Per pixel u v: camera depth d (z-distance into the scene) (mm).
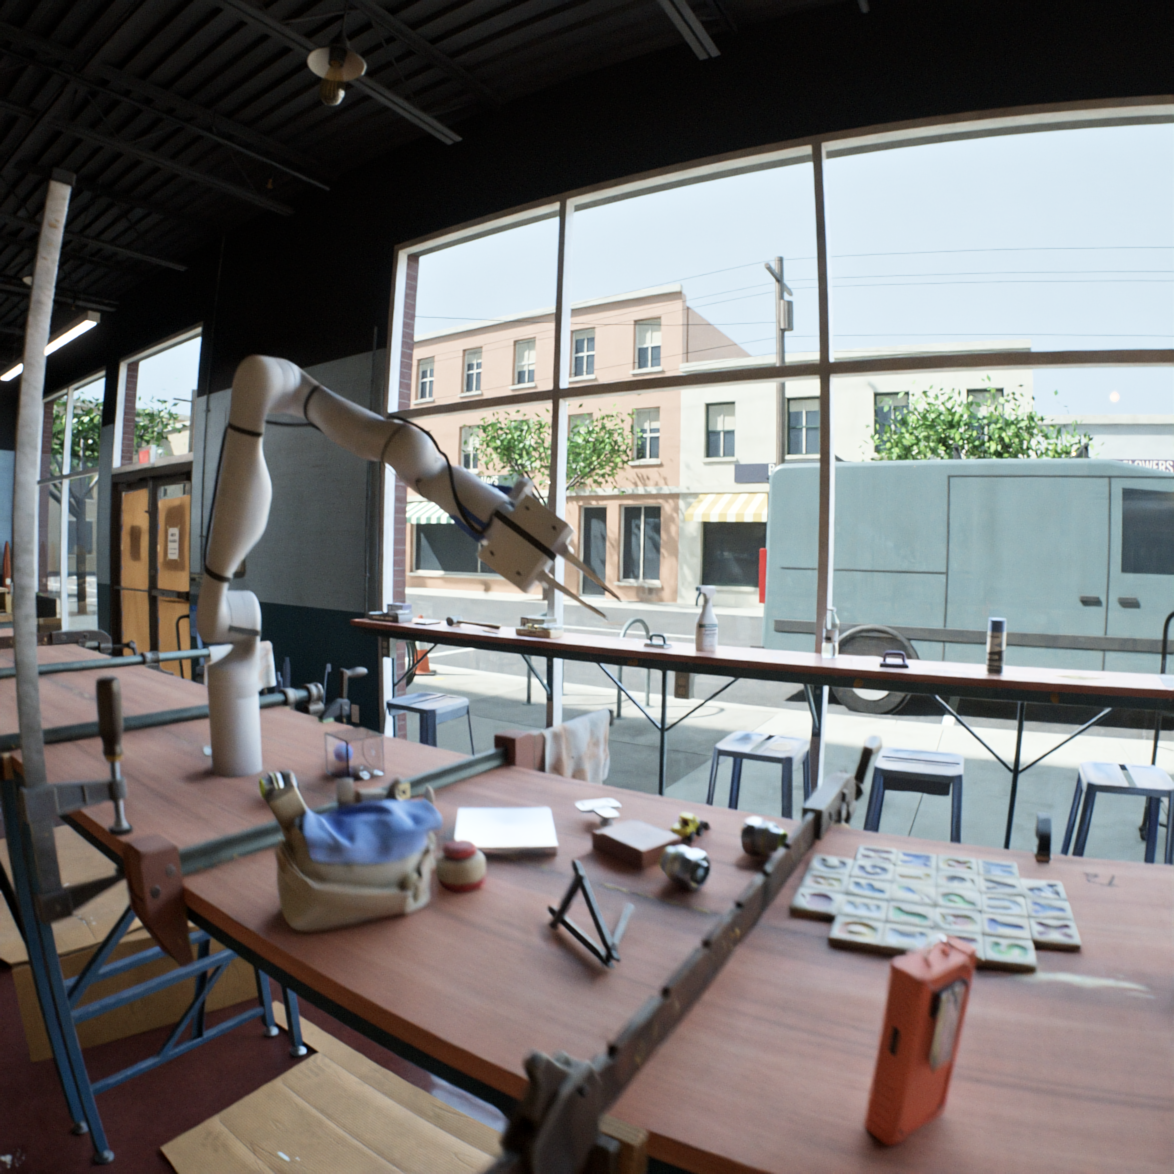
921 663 2675
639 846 897
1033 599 5771
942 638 6161
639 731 5829
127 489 6269
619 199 3670
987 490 5954
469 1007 575
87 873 2587
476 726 5831
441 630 3546
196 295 5512
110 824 878
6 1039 1485
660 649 3030
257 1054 1696
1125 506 5357
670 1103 460
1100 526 5472
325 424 1042
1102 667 5468
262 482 1099
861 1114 436
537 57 3402
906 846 944
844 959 660
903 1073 399
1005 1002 557
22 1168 1079
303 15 2856
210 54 3039
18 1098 1286
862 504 6522
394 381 4274
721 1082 483
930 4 2599
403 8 2904
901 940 675
